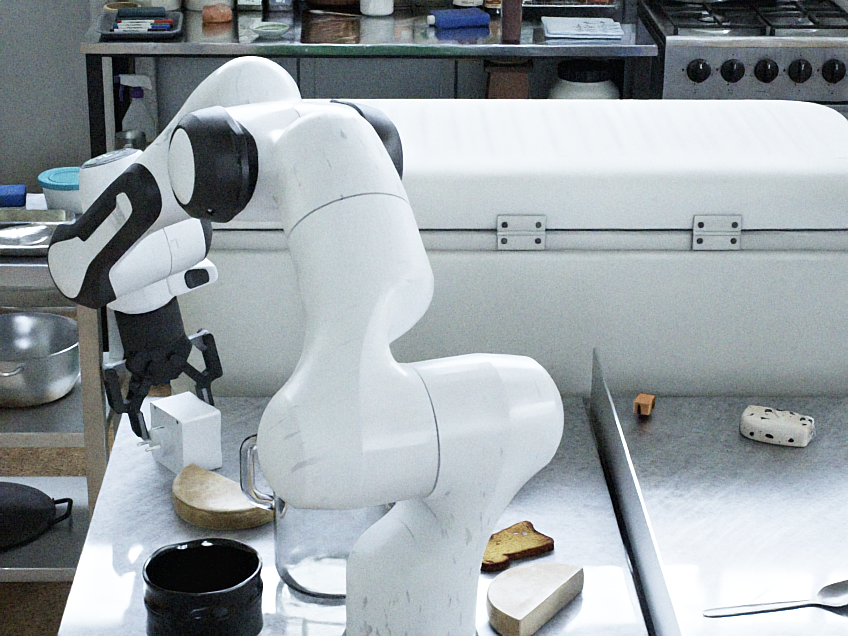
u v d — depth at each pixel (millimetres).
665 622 1823
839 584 1945
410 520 1518
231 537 2048
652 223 2381
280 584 1951
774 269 2396
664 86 4394
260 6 4674
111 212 1871
